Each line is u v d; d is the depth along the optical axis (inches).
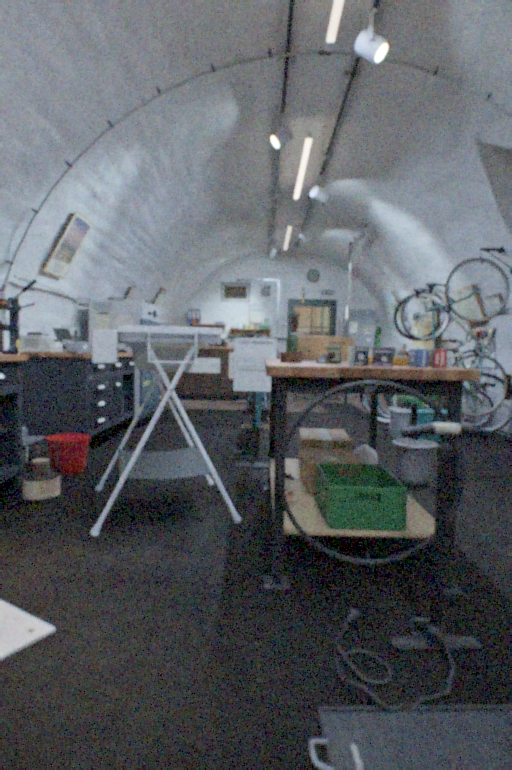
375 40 119.86
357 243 320.37
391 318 407.02
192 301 426.57
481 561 84.64
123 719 46.85
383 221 273.97
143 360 101.27
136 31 116.56
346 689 51.70
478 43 125.21
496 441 204.39
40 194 143.89
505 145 155.87
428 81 147.03
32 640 58.39
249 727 46.20
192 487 126.30
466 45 127.33
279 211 304.42
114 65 123.25
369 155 206.97
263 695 50.53
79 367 149.73
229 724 46.51
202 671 54.10
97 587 72.54
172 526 98.15
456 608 68.75
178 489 124.22
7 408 108.81
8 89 107.15
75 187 157.34
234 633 61.50
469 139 164.45
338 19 118.04
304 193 268.96
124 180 178.37
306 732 45.74
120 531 94.87
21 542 88.52
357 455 109.63
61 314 195.96
